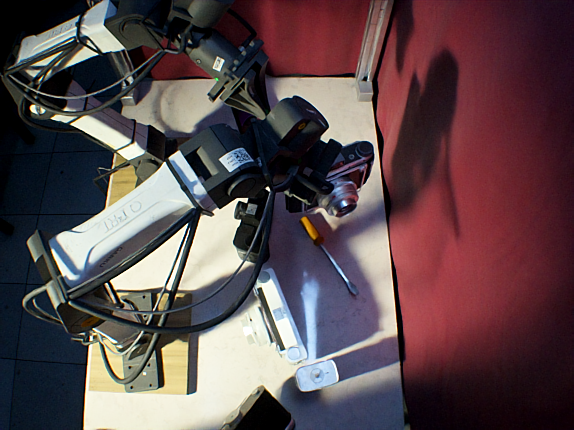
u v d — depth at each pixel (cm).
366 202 101.3
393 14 91.8
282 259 95.8
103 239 45.1
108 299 53.0
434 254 70.5
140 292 92.3
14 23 217.2
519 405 41.2
